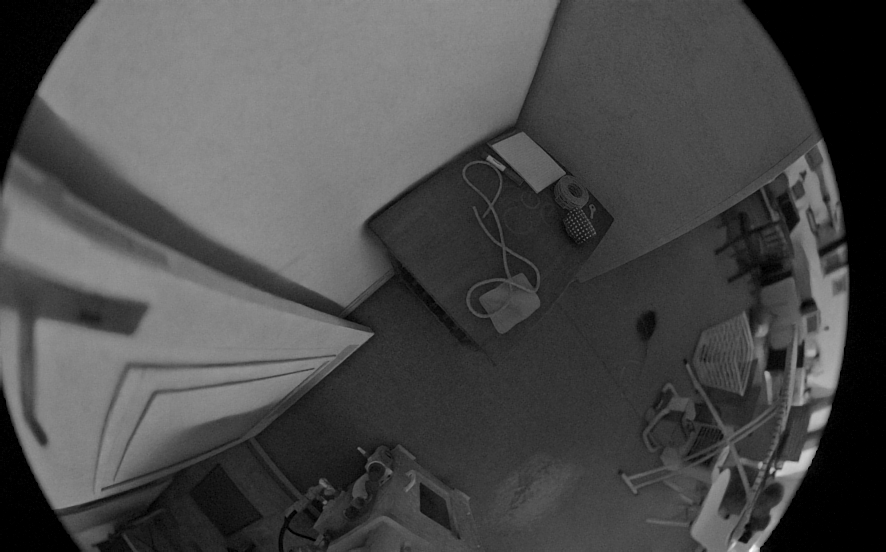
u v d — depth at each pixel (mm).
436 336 1021
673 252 1124
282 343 383
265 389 474
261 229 351
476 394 964
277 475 849
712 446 415
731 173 189
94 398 72
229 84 144
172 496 702
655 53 181
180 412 228
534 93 540
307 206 398
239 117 185
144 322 117
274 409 702
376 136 377
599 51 289
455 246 558
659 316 1025
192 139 157
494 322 508
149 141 112
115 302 81
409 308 1048
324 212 447
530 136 684
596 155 531
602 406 927
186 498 724
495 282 538
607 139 464
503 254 547
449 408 951
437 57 292
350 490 618
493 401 955
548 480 848
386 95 311
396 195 593
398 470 712
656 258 1110
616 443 869
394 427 932
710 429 545
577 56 345
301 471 866
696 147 247
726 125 139
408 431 928
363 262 771
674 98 222
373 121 343
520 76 464
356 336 792
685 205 362
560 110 519
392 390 969
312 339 488
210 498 757
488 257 552
